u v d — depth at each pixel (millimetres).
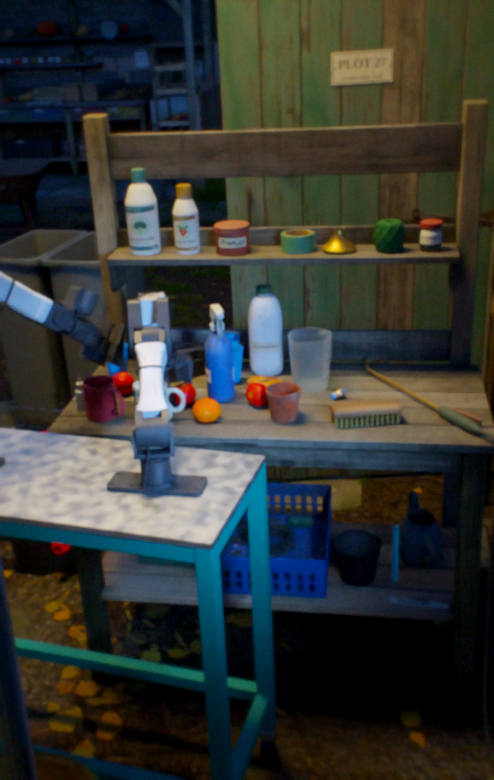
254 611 2024
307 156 2295
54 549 2870
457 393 2256
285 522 2656
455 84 2888
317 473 3449
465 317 2385
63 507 1734
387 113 2919
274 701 2149
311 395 2288
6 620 1124
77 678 2497
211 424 2154
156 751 2242
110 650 2478
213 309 2187
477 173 2232
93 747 2261
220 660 1695
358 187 3012
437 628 2623
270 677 2092
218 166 2342
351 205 3036
